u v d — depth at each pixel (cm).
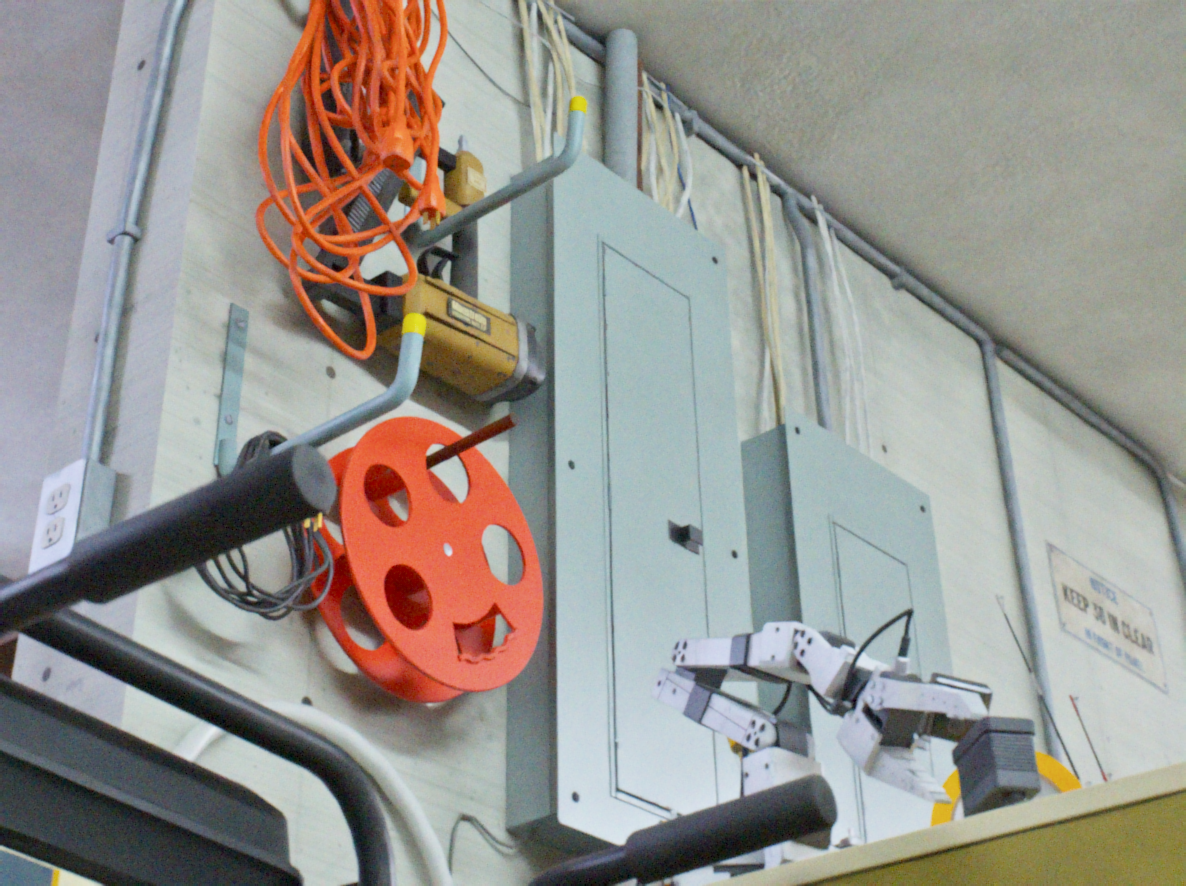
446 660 218.0
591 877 126.4
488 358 246.8
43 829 117.8
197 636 206.5
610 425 261.1
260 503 88.5
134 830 123.3
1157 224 359.6
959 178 348.1
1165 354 393.8
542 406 258.5
